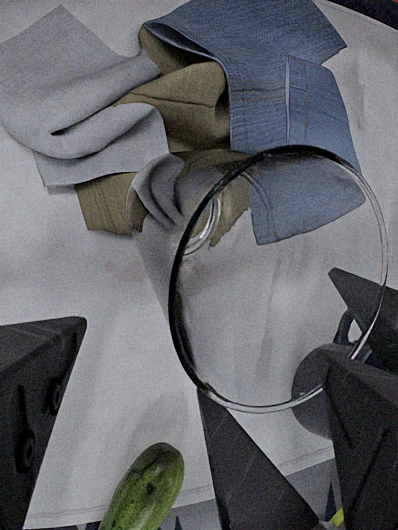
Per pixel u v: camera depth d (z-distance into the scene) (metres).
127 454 0.309
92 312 0.314
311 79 0.387
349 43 0.431
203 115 0.304
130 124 0.302
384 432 0.062
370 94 0.428
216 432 0.128
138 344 0.321
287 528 0.106
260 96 0.350
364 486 0.065
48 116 0.284
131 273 0.326
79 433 0.301
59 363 0.085
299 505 0.109
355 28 0.441
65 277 0.311
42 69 0.317
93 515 0.295
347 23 0.437
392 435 0.060
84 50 0.332
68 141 0.293
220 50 0.319
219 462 0.122
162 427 0.319
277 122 0.367
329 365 0.094
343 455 0.077
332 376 0.093
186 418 0.326
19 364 0.061
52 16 0.327
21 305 0.299
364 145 0.413
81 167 0.310
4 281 0.297
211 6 0.368
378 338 0.155
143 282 0.328
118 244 0.325
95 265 0.318
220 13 0.370
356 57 0.431
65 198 0.317
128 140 0.313
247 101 0.330
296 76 0.386
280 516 0.108
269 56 0.387
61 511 0.289
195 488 0.321
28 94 0.294
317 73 0.391
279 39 0.391
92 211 0.314
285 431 0.349
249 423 0.340
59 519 0.287
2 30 0.314
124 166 0.306
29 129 0.285
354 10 0.449
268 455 0.342
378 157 0.418
